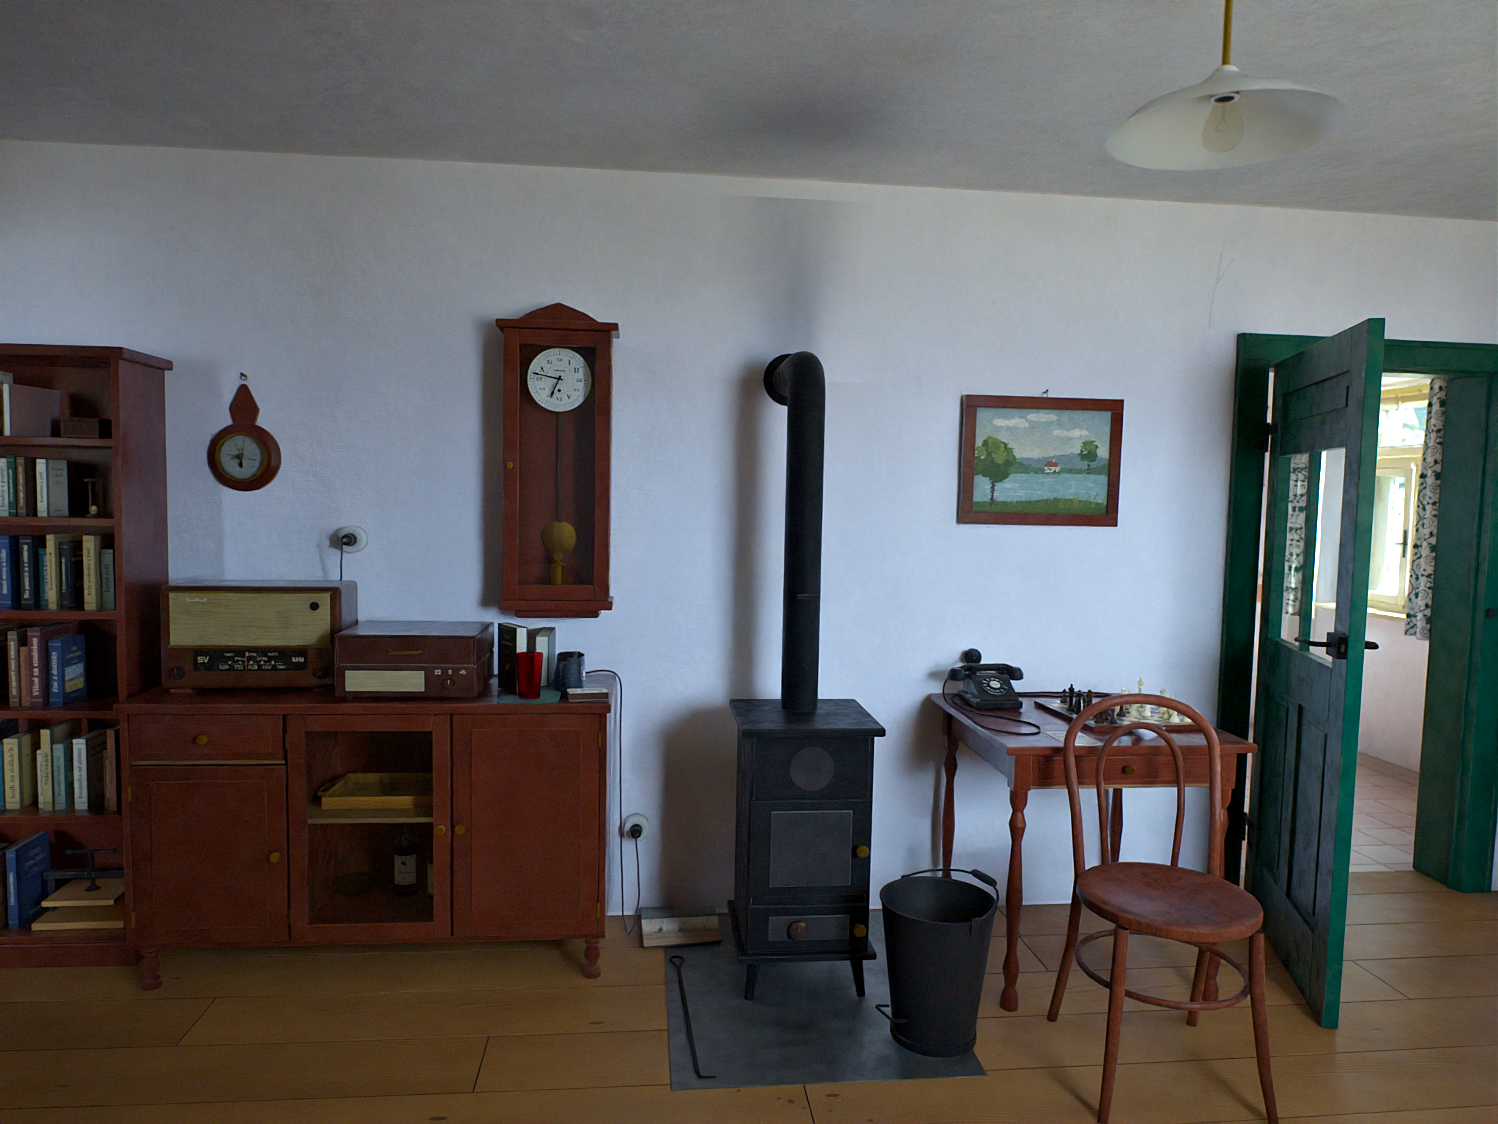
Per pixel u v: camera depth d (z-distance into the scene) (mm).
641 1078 2310
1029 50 2172
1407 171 2888
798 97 2459
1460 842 3516
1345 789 2524
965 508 3196
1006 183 3093
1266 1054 2168
